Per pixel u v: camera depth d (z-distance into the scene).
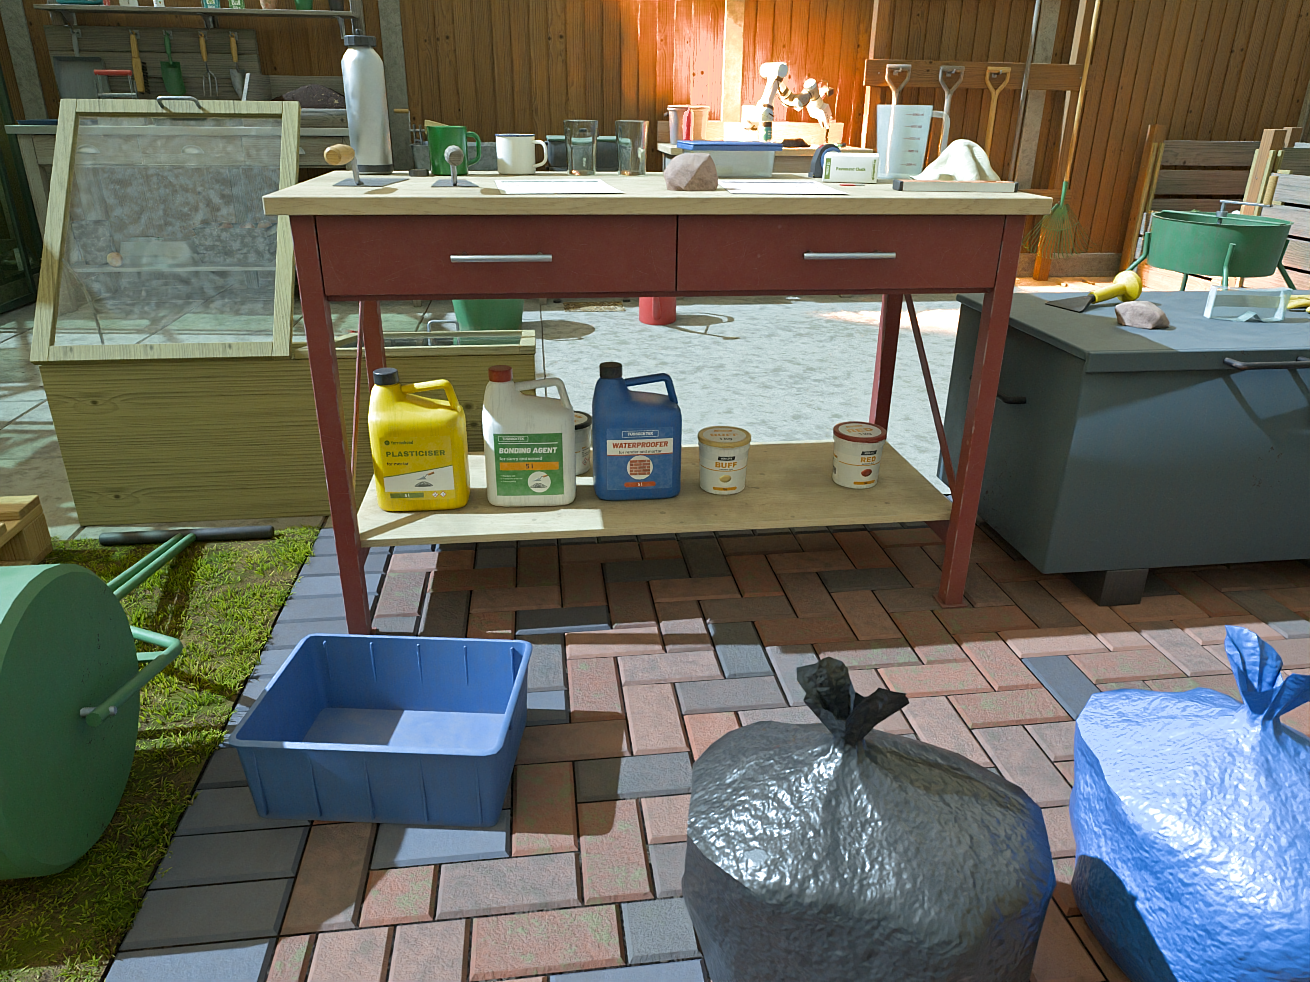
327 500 2.348
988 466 2.146
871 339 4.252
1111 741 1.135
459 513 1.894
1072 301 2.105
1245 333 1.884
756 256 1.621
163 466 2.255
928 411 3.253
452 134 1.851
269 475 2.301
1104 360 1.722
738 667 1.754
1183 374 1.787
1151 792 1.044
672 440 1.922
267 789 1.340
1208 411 1.828
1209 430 1.846
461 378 2.271
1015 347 2.002
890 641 1.848
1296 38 5.537
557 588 2.031
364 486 2.347
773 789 0.998
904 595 2.025
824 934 0.917
